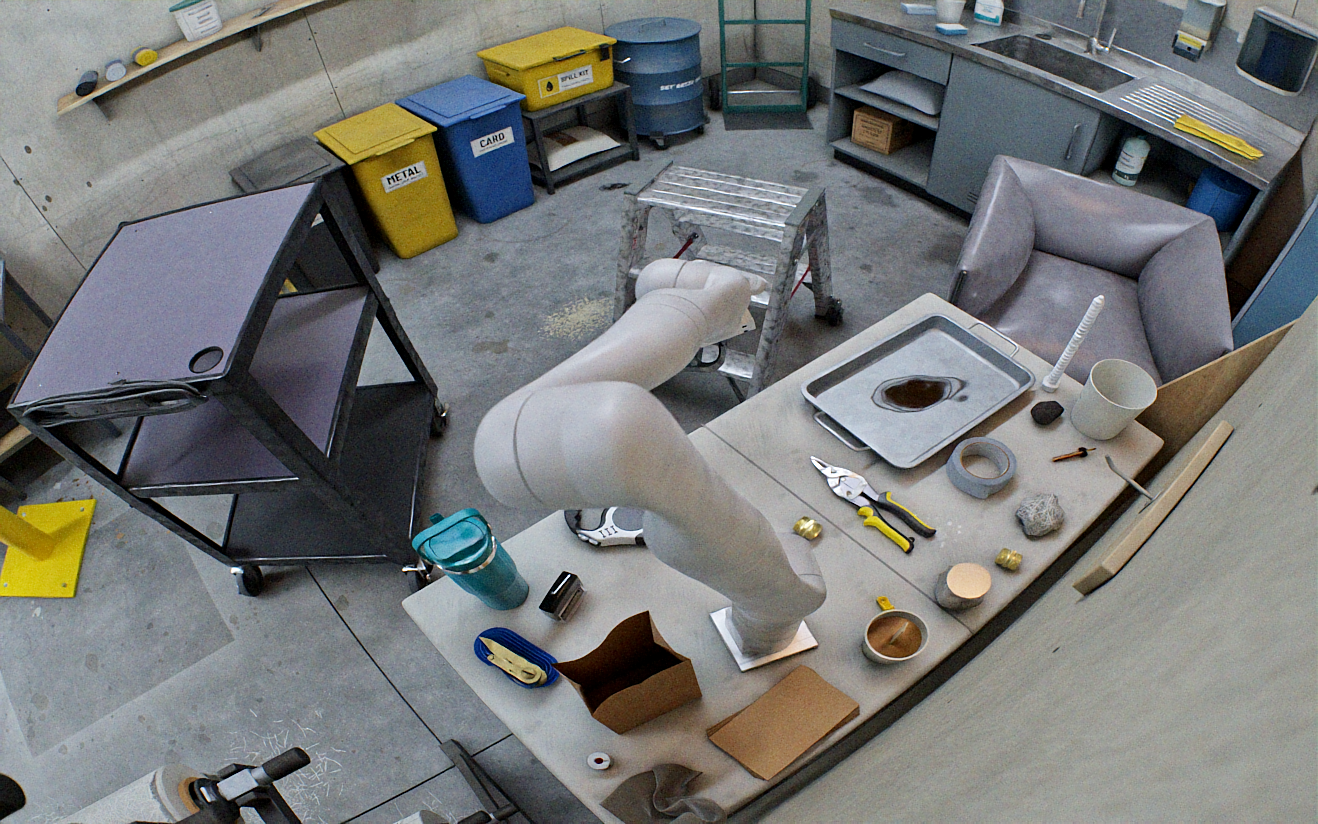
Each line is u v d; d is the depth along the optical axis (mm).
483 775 1498
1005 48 2237
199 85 2005
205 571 1926
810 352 2353
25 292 2015
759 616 763
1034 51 2246
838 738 939
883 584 1088
